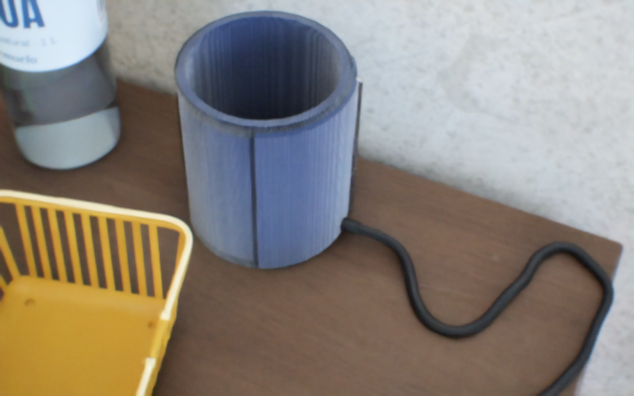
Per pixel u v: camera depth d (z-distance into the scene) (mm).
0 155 742
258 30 651
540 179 731
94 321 645
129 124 766
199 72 644
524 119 697
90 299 654
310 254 679
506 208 722
